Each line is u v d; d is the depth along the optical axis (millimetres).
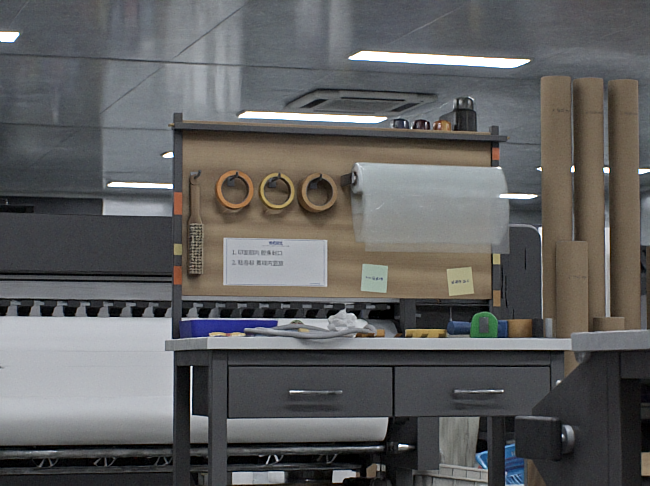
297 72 12811
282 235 5145
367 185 5055
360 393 4709
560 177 5288
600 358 3096
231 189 5111
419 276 5257
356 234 5127
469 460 15016
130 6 10483
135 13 10689
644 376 2946
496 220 5151
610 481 3051
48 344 6734
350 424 6872
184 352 4899
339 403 4691
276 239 5139
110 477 9519
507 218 5161
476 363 4808
